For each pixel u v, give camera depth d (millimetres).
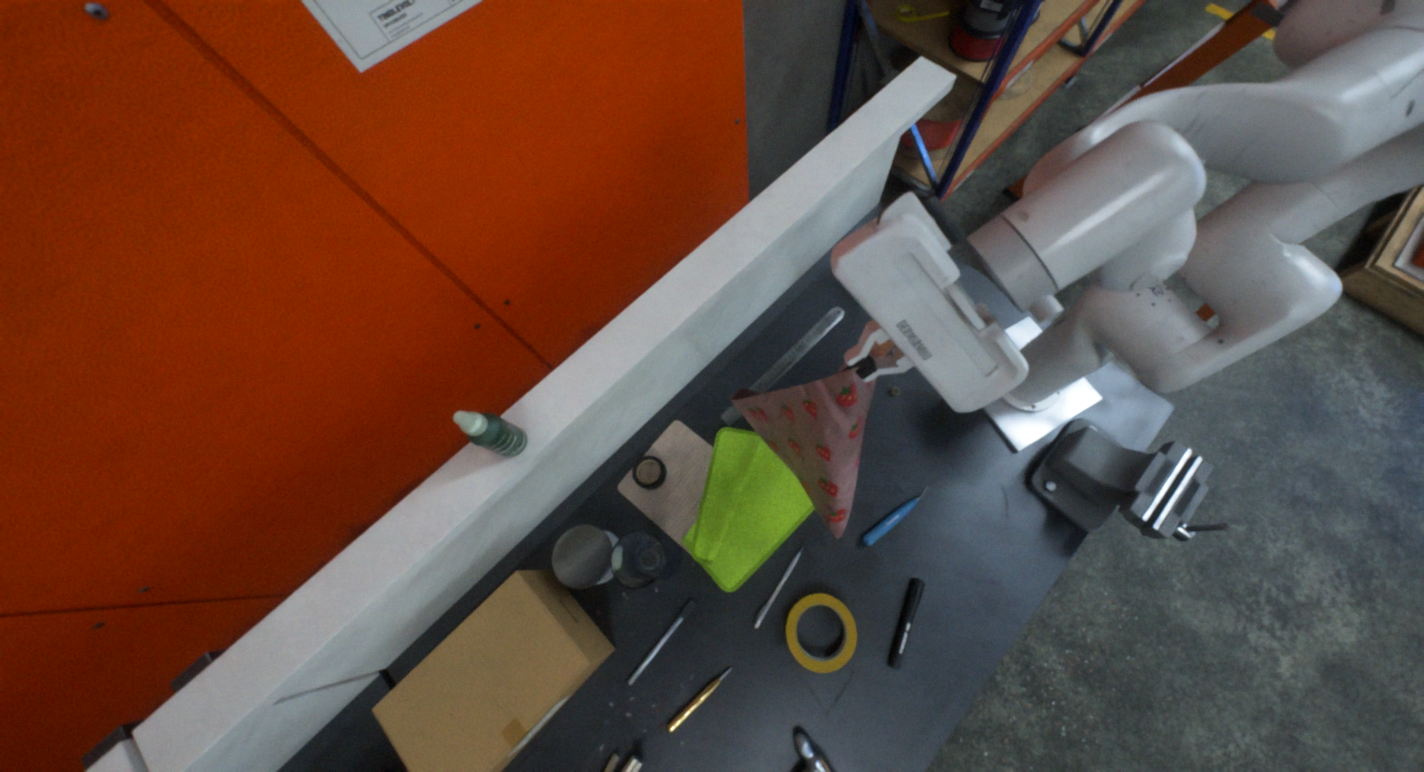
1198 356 563
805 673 738
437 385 788
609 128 705
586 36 589
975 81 1576
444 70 502
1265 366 1838
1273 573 1582
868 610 767
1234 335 546
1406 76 339
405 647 759
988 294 965
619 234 875
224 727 454
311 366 607
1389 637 1508
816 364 921
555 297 859
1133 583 1583
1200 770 1401
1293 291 509
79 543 542
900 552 797
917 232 353
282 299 531
